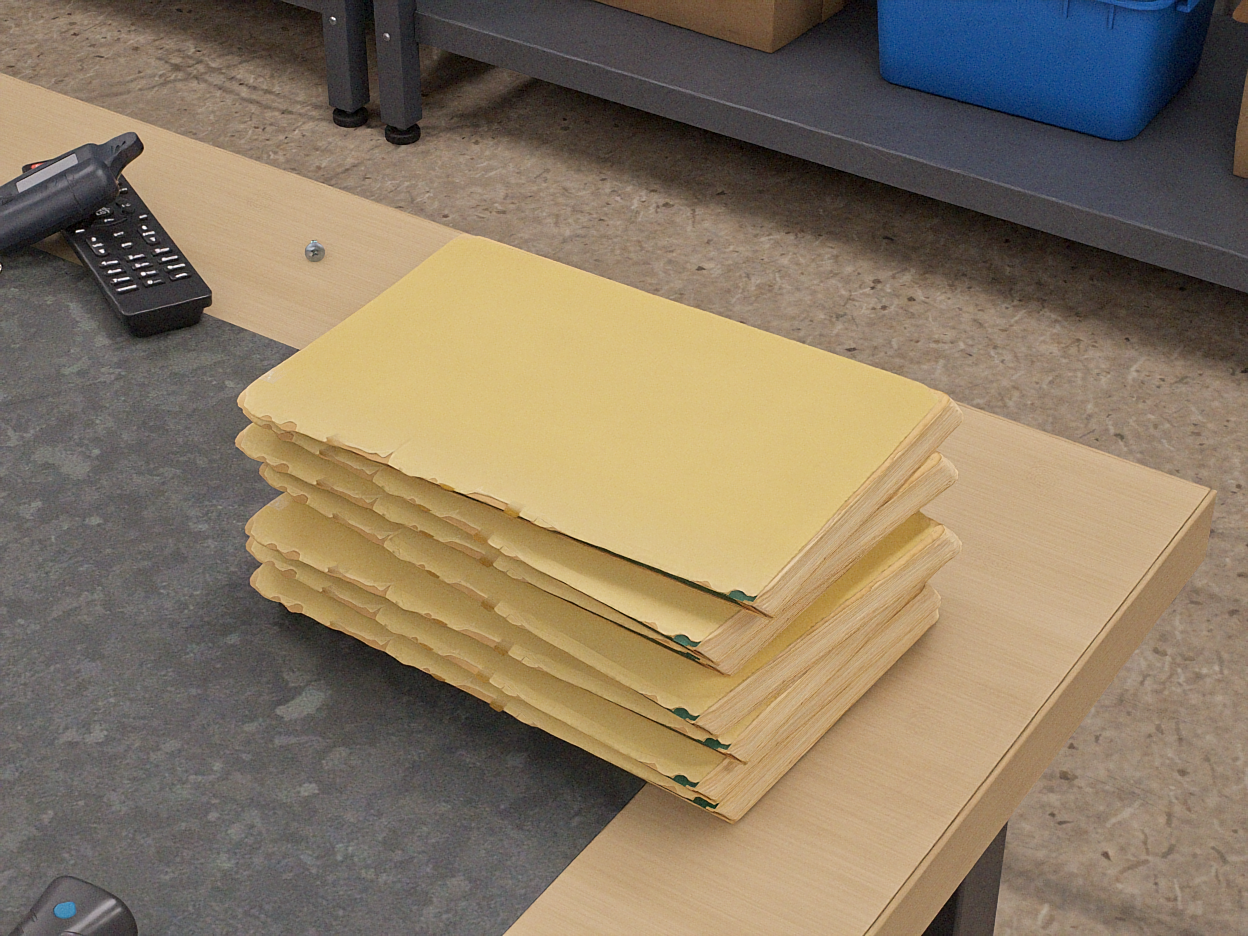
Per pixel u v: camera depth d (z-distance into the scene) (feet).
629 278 8.736
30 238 3.886
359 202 4.110
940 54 8.588
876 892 2.776
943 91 8.671
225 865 2.807
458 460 2.875
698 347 3.086
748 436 2.920
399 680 3.079
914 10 8.541
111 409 3.586
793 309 8.562
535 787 2.916
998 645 3.142
